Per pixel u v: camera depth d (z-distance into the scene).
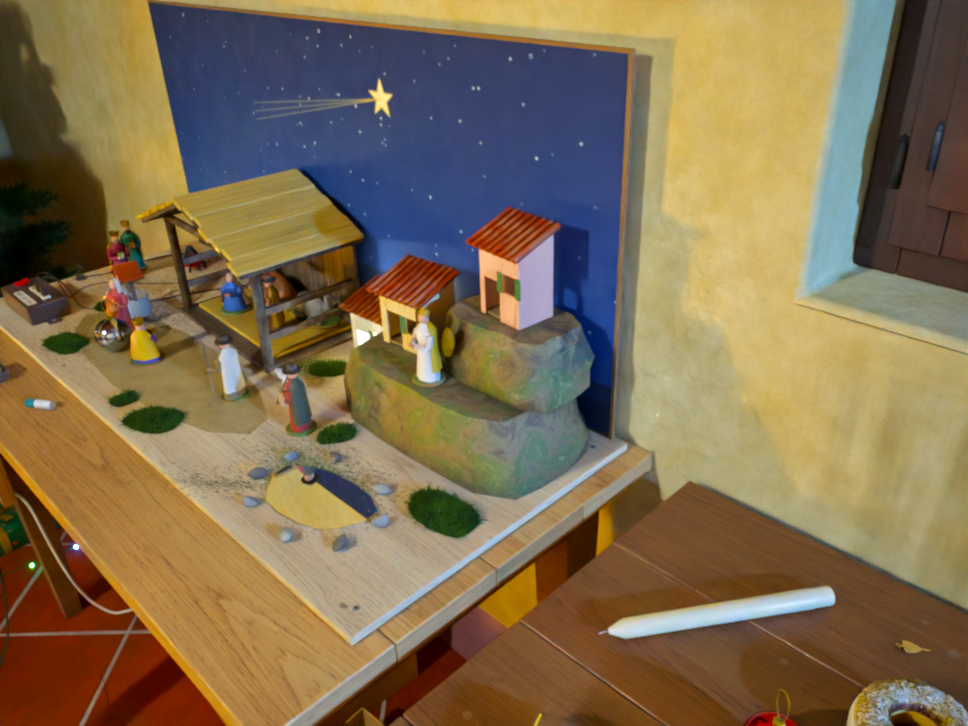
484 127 1.093
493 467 1.025
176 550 0.987
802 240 0.865
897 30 0.837
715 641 0.841
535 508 1.019
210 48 1.530
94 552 0.989
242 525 1.006
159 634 0.884
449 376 1.113
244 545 0.976
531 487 1.044
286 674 0.820
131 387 1.310
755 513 1.015
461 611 0.920
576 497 1.053
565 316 1.062
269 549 0.966
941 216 0.855
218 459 1.130
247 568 0.956
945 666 0.806
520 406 1.023
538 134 1.030
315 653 0.843
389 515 1.014
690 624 0.845
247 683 0.812
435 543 0.967
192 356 1.397
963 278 0.877
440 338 1.178
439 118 1.150
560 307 1.116
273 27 1.358
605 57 0.917
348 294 1.436
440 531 0.982
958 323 0.821
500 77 1.040
